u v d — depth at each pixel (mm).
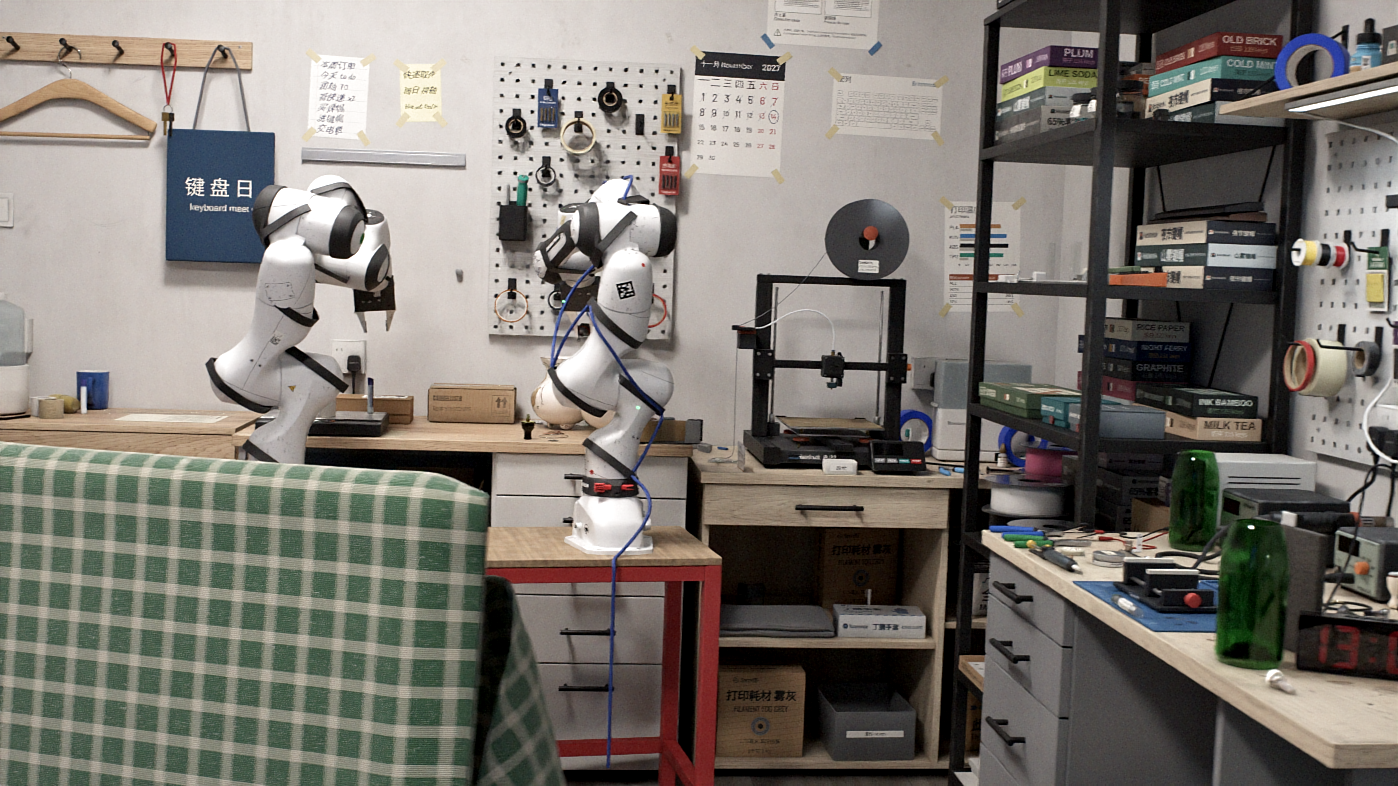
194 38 3830
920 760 3616
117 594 1212
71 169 3825
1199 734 2288
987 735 2636
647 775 3579
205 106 3845
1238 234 2753
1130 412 2763
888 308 3817
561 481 3448
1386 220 2429
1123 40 3669
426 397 3957
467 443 3410
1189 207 3257
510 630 1242
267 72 3854
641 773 3591
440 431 3581
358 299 3457
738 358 4030
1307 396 2717
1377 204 2457
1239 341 2999
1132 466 3244
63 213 3831
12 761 1232
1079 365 3924
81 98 3791
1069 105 3078
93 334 3862
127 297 3863
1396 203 2242
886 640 3591
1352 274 2531
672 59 3952
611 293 3013
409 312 3936
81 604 1221
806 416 4060
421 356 3948
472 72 3904
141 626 1206
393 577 1151
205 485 1193
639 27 3937
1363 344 2433
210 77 3841
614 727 3505
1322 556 1768
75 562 1224
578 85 3913
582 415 3619
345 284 3280
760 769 3652
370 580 1158
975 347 3456
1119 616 2004
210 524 1192
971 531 3489
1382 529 2212
